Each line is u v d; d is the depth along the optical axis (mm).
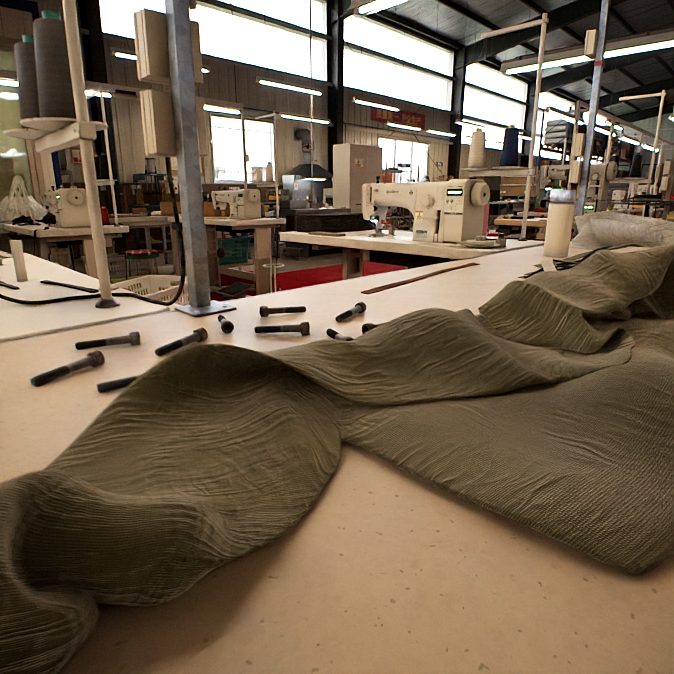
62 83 709
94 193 714
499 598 194
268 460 289
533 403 347
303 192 10418
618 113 23975
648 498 240
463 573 207
